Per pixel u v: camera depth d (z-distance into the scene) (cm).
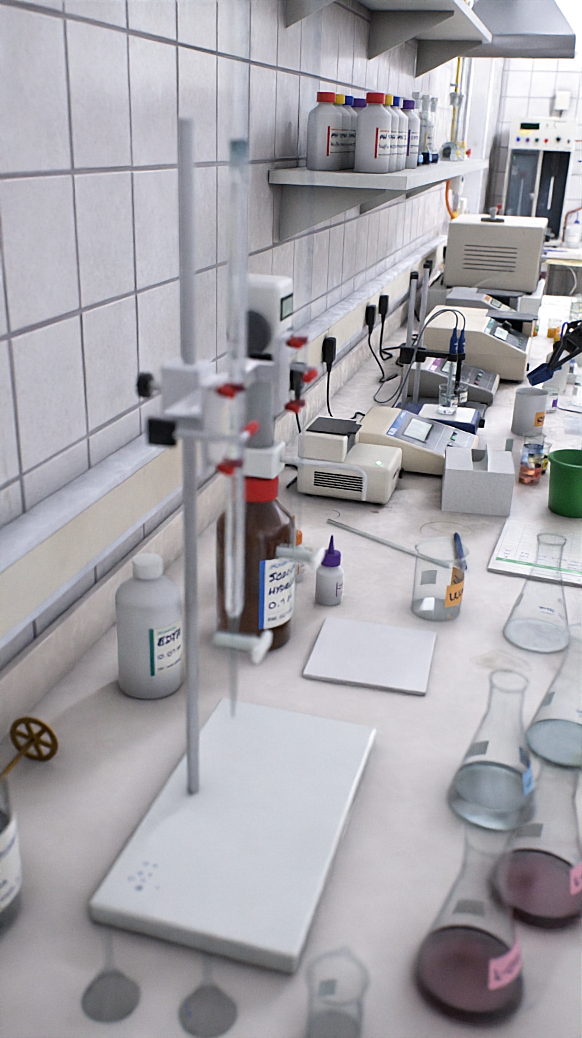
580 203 602.5
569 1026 69.5
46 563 97.1
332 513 161.7
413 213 324.0
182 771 92.1
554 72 579.2
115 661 114.7
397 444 179.2
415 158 193.7
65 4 94.4
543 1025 69.5
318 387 216.4
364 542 150.7
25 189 92.0
